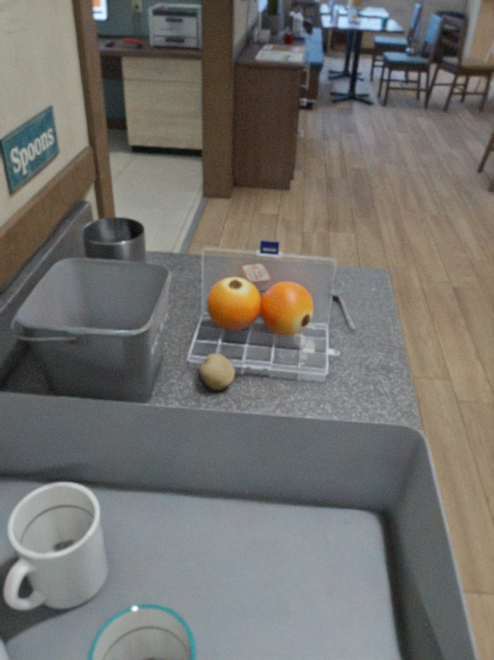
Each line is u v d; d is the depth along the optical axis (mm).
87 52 1021
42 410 609
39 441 634
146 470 646
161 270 800
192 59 3836
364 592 565
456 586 443
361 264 3002
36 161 881
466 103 6104
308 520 633
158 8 3958
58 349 695
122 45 3981
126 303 836
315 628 533
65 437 628
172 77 3916
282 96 3464
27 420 619
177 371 841
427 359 2350
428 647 481
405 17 8030
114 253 909
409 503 588
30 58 839
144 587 561
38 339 675
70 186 1001
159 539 606
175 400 790
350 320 964
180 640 457
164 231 3236
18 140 817
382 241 3239
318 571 582
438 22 5388
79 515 567
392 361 880
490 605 1483
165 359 863
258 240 3185
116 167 4059
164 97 4001
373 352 897
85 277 821
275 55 3500
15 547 487
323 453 612
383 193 3840
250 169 3755
